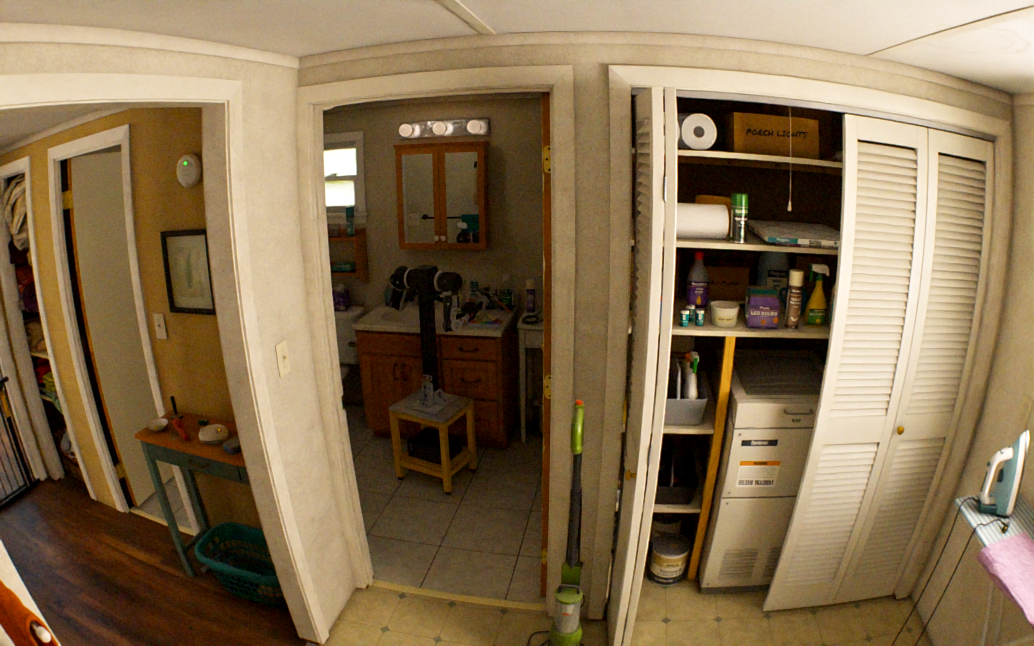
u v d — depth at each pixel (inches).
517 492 123.78
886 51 49.95
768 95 60.29
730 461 79.44
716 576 85.11
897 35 42.39
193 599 81.82
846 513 72.39
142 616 73.92
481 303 120.72
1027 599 29.42
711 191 97.89
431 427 140.97
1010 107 51.26
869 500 71.03
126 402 106.50
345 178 154.18
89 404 96.24
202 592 84.22
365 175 150.30
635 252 68.79
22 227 93.12
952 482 65.99
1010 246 56.39
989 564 37.61
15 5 22.16
